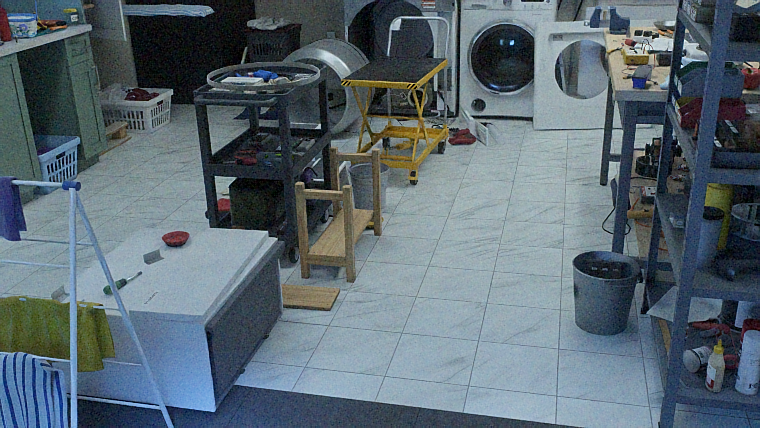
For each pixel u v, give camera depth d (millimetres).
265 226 3757
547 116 5605
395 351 2969
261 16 6952
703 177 2162
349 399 2695
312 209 3958
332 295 3360
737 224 2641
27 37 4430
